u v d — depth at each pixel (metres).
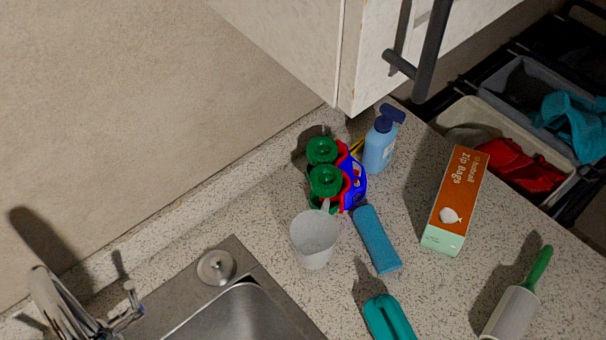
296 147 1.057
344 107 0.440
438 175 1.056
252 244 0.965
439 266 0.941
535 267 0.900
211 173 0.942
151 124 0.760
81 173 0.728
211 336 0.984
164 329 0.871
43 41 0.568
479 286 0.919
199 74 0.762
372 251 0.926
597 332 0.873
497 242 0.969
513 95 1.537
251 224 0.989
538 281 0.925
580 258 0.951
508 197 1.026
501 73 1.418
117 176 0.781
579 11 1.543
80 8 0.573
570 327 0.878
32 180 0.678
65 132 0.665
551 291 0.914
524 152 1.315
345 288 0.916
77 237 0.807
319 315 0.888
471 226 0.988
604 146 1.200
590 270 0.937
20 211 0.697
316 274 0.931
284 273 0.932
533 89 1.472
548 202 1.206
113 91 0.676
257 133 0.960
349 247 0.962
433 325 0.879
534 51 1.438
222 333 1.010
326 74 0.430
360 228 0.955
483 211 1.008
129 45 0.647
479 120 1.376
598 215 1.905
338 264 0.942
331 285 0.919
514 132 1.282
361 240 0.971
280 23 0.441
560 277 0.929
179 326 0.875
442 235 0.911
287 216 1.000
